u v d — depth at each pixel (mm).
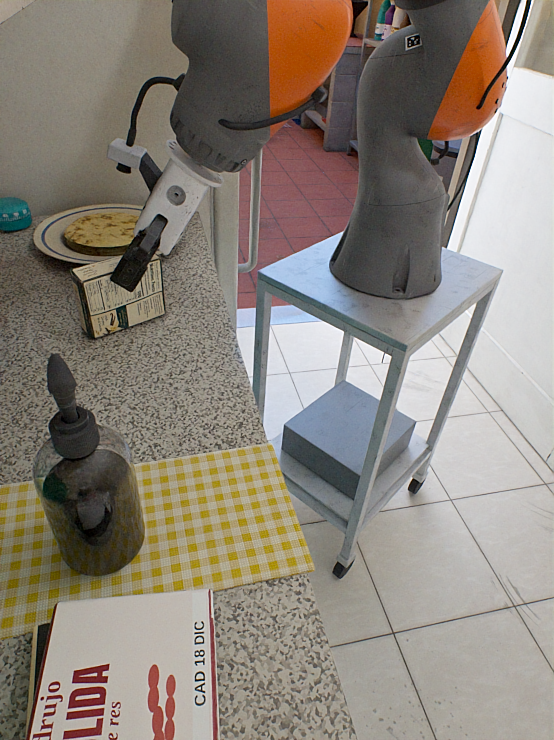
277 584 420
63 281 773
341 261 1055
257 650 379
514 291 1851
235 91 490
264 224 3202
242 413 574
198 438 541
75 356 635
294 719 346
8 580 406
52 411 559
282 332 2291
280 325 2334
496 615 1339
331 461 1315
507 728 1139
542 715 1164
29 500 465
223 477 499
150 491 481
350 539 1284
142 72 886
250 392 602
